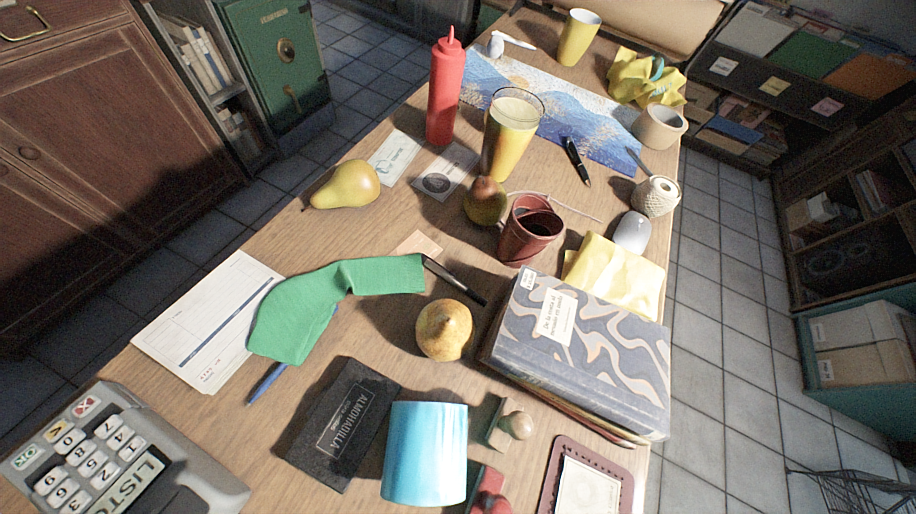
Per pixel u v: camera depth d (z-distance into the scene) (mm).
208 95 1244
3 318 973
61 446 255
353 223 451
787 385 1482
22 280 971
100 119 958
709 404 1372
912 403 1210
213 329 331
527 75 747
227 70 1267
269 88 1398
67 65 841
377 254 430
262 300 355
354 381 328
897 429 1359
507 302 364
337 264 406
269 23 1259
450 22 2387
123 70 953
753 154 2289
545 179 567
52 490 242
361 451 297
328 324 370
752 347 1563
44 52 795
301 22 1387
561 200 545
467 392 355
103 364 1096
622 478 330
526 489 316
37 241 960
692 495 1174
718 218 2046
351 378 329
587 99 733
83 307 1180
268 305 348
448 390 353
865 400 1314
